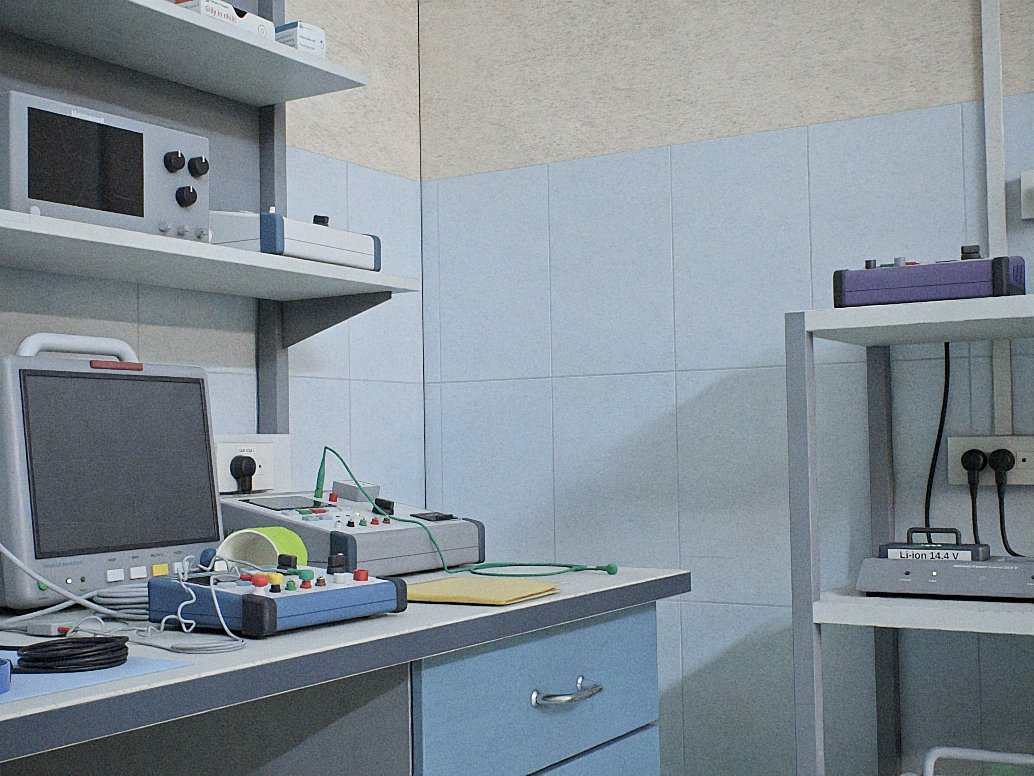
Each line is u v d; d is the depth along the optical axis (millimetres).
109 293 1947
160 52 1898
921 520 2096
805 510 1778
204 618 1263
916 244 2111
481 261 2546
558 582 1682
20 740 900
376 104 2515
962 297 1739
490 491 2522
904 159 2124
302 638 1229
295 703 1461
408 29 2612
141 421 1579
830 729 2164
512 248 2510
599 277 2410
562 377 2446
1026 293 2022
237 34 1845
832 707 2163
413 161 2610
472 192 2561
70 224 1513
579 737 1648
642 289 2364
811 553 1773
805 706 1771
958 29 2086
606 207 2406
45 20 1750
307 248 1886
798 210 2215
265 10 2210
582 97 2440
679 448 2318
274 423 2176
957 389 2072
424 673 1376
